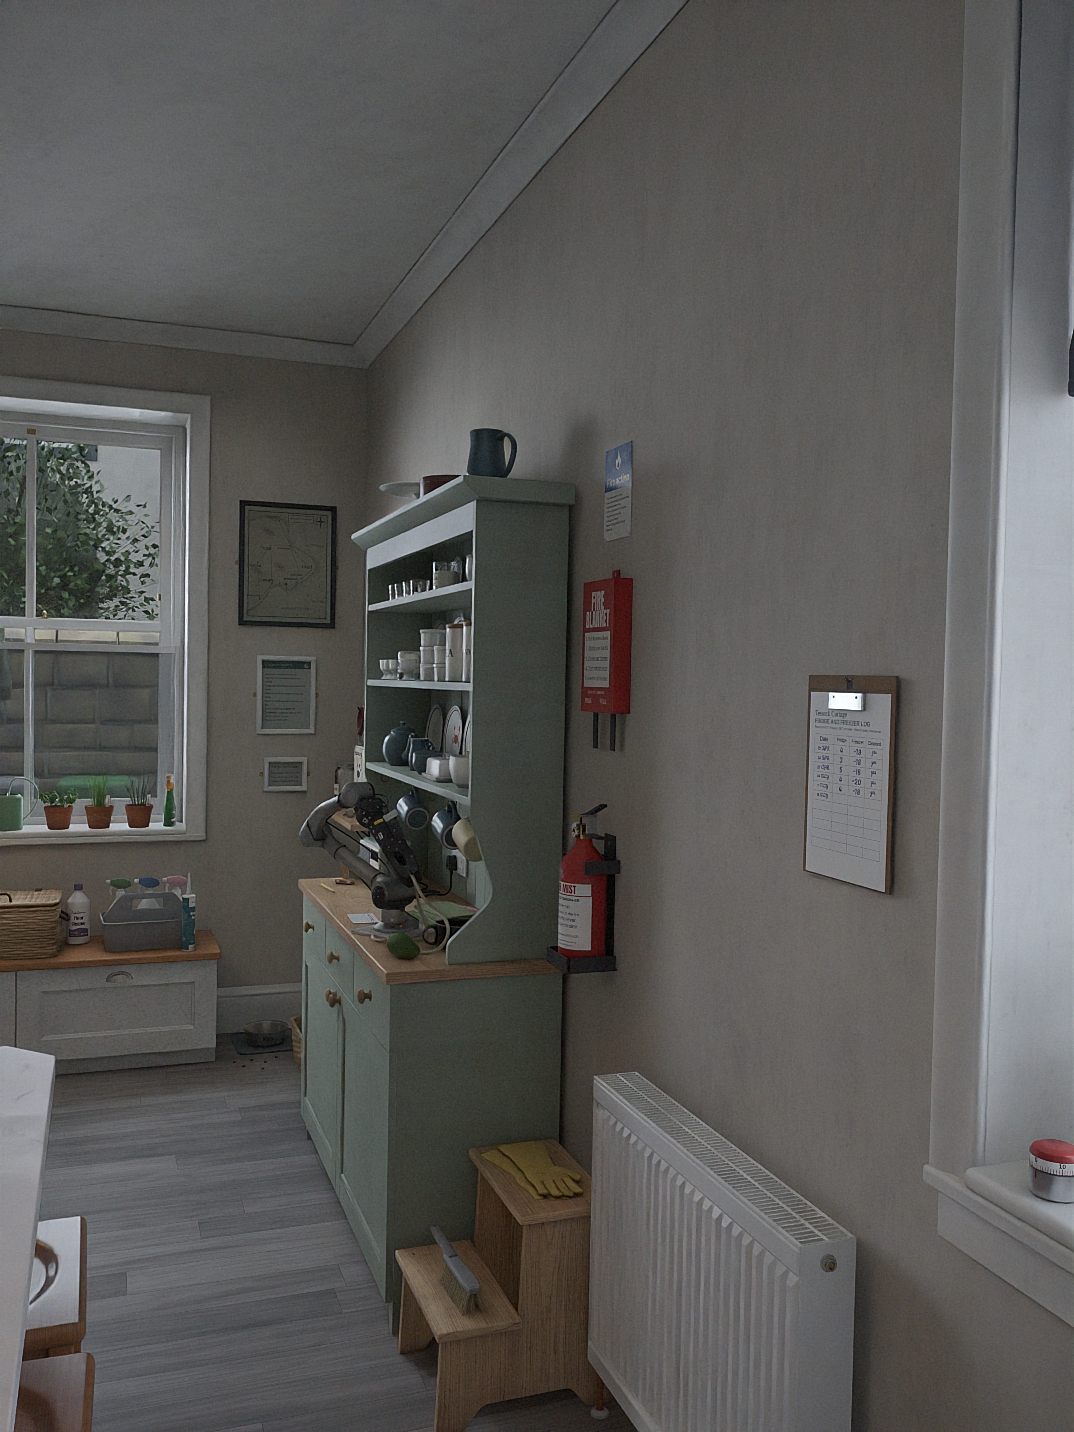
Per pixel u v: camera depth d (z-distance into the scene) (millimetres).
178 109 3068
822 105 1948
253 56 2797
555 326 3098
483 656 2875
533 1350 2532
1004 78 1534
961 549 1593
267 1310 2946
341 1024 3372
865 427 1831
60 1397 1513
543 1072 2948
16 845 4907
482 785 2887
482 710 2880
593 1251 2471
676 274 2442
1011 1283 1502
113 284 4471
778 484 2066
